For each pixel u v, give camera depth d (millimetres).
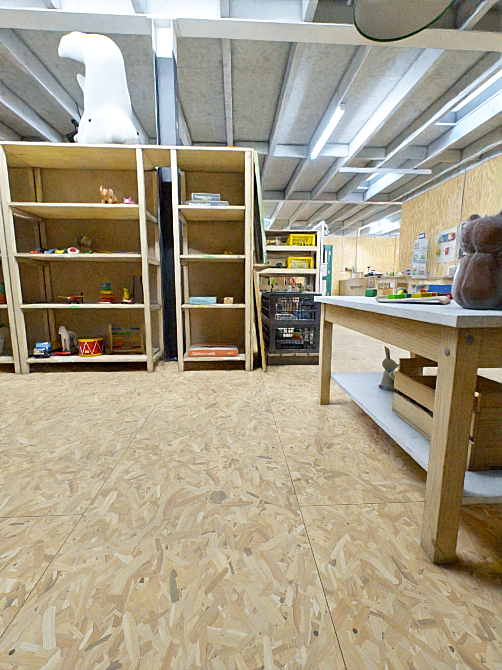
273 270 4735
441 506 633
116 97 2012
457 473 623
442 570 641
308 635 521
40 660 486
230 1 2128
